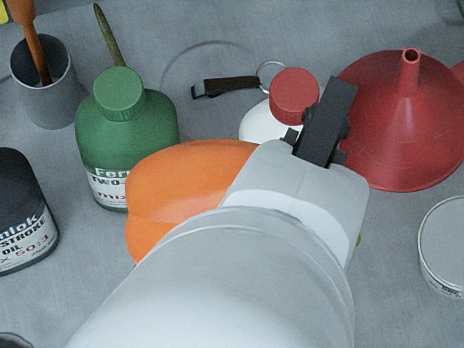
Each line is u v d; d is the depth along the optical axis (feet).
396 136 2.975
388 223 3.042
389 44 3.207
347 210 1.406
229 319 0.918
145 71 3.184
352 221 1.397
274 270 1.082
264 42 3.211
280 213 1.361
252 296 0.963
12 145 3.117
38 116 3.062
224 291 0.953
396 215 3.049
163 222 1.859
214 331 0.909
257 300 0.959
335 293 1.210
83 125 2.684
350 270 3.003
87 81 3.176
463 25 3.224
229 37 3.216
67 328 2.957
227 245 1.130
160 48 3.206
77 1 3.218
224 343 0.906
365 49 3.202
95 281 2.996
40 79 3.009
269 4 3.248
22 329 2.957
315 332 0.993
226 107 3.149
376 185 3.068
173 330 0.911
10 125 3.135
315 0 3.251
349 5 3.246
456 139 3.051
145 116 2.643
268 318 0.934
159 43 3.211
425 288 2.986
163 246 1.221
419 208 3.055
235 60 3.194
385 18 3.232
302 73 2.561
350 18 3.233
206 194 1.814
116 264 3.010
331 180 1.474
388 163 3.023
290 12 3.240
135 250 1.888
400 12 3.238
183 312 0.920
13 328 2.958
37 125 3.131
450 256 2.855
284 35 3.217
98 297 2.983
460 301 2.975
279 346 0.917
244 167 1.460
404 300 2.977
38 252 2.940
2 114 3.146
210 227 1.239
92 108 2.667
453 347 2.937
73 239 3.032
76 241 3.031
